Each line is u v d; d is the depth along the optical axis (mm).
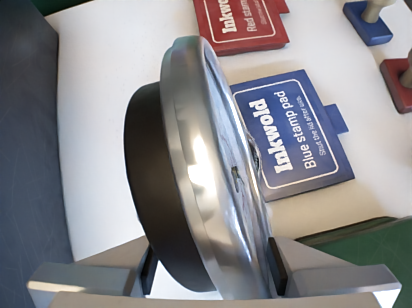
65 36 308
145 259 92
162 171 87
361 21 260
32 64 243
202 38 103
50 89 272
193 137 71
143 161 89
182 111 73
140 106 99
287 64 272
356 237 181
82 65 294
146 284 84
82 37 304
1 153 184
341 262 84
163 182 86
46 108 259
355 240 179
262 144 239
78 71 292
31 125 229
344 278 72
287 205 241
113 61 291
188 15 298
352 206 235
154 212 87
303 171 231
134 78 283
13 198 186
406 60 246
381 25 257
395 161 241
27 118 225
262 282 77
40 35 263
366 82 261
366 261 168
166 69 87
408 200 231
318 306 55
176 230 87
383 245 172
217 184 69
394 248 169
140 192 87
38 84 250
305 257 89
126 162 90
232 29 270
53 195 240
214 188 69
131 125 94
